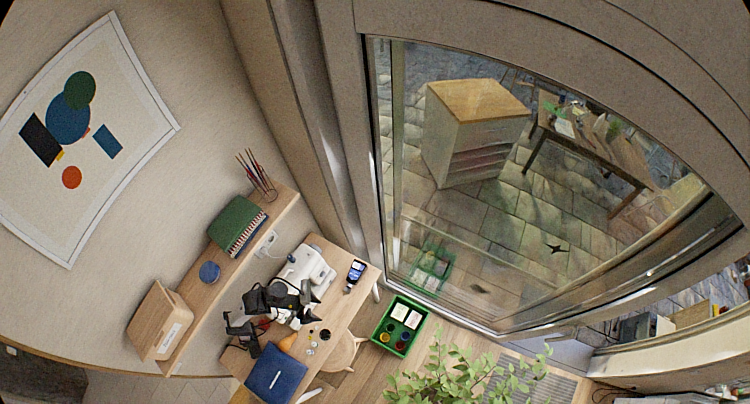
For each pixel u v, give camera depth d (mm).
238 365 993
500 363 1516
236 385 1489
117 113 332
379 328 1761
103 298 400
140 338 465
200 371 899
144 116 407
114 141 352
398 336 1722
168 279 649
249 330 796
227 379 1511
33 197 160
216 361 1008
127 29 253
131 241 484
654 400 622
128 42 268
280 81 600
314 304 1145
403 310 1752
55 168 210
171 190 579
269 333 1099
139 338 464
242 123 733
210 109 597
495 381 1442
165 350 518
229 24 484
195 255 745
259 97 718
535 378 720
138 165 438
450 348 1641
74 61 166
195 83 509
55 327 214
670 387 582
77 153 261
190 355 817
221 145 694
